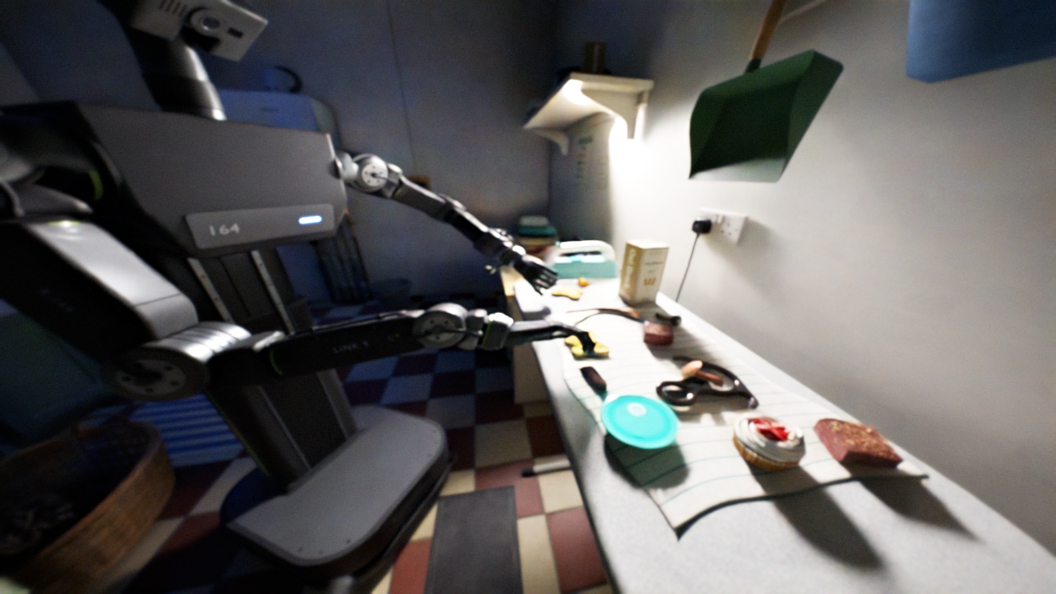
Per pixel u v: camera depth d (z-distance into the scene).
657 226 0.970
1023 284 0.321
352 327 0.384
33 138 0.293
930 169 0.380
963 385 0.367
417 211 2.266
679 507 0.287
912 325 0.407
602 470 0.323
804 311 0.543
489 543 0.863
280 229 0.497
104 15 1.516
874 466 0.325
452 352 1.786
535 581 0.788
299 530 0.710
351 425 0.937
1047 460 0.314
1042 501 0.319
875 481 0.318
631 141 1.090
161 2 0.335
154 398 0.338
